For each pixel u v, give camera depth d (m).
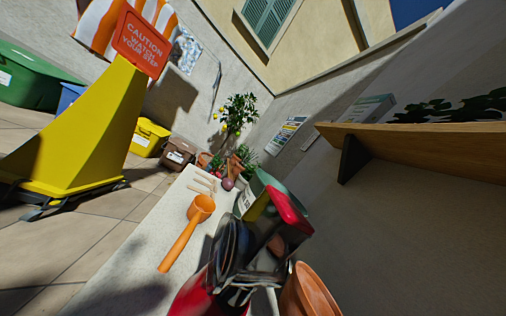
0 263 0.700
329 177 0.560
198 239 0.312
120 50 0.802
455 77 0.458
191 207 0.333
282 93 1.880
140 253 0.232
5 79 1.289
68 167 0.834
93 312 0.177
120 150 0.975
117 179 1.085
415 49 0.613
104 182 1.002
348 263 0.384
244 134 2.278
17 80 1.294
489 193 0.312
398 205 0.371
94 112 0.800
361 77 0.756
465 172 0.317
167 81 1.789
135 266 0.218
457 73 0.462
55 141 0.812
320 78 1.163
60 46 1.571
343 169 0.467
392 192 0.392
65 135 0.810
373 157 0.468
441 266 0.300
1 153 1.017
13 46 1.384
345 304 0.359
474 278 0.282
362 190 0.444
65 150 0.820
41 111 1.450
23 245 0.751
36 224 0.814
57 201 0.841
